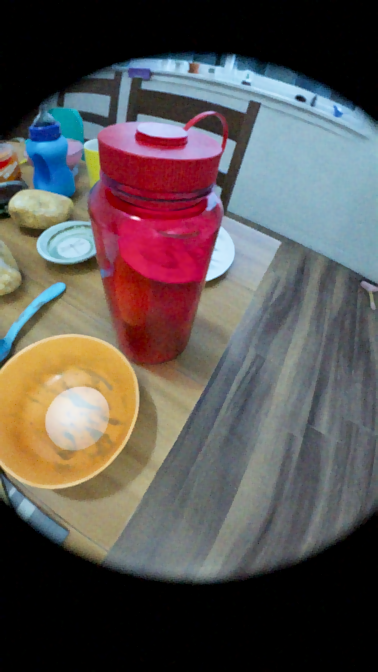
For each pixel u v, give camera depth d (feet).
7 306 0.872
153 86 5.006
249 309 4.413
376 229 4.964
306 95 4.046
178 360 0.866
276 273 5.197
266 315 4.395
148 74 4.678
